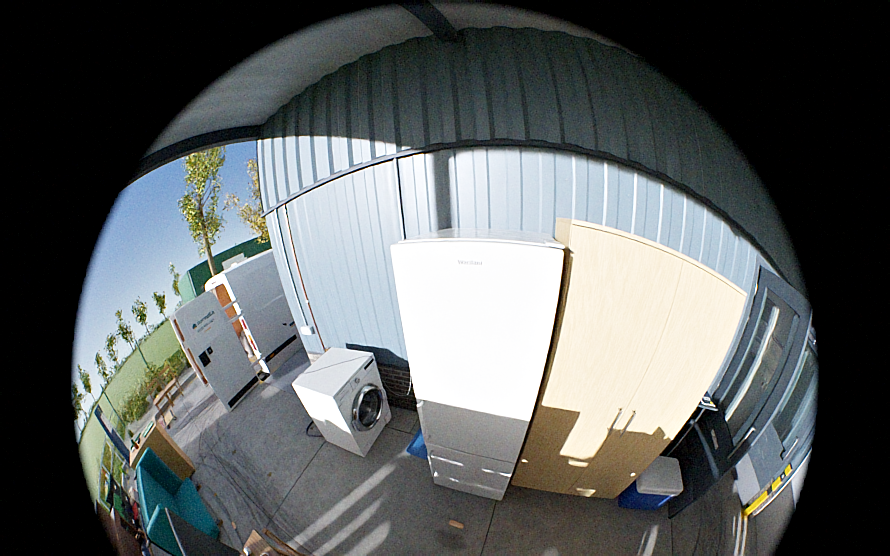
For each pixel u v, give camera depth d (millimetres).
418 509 1744
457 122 794
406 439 2324
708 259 653
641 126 361
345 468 2061
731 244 445
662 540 1070
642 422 975
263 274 2944
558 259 594
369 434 2184
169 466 1314
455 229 1104
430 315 882
